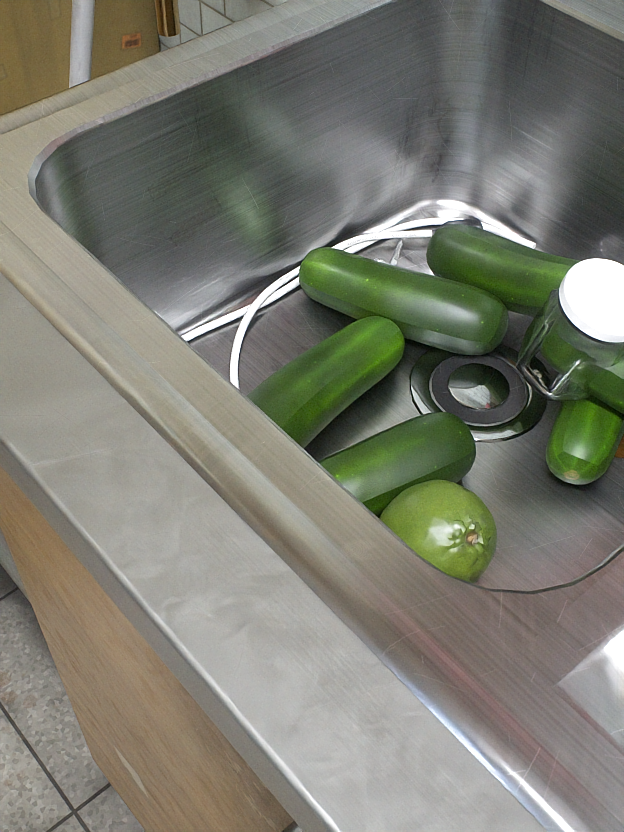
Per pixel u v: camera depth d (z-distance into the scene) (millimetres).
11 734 1182
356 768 308
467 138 729
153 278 623
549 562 557
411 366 655
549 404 635
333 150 670
